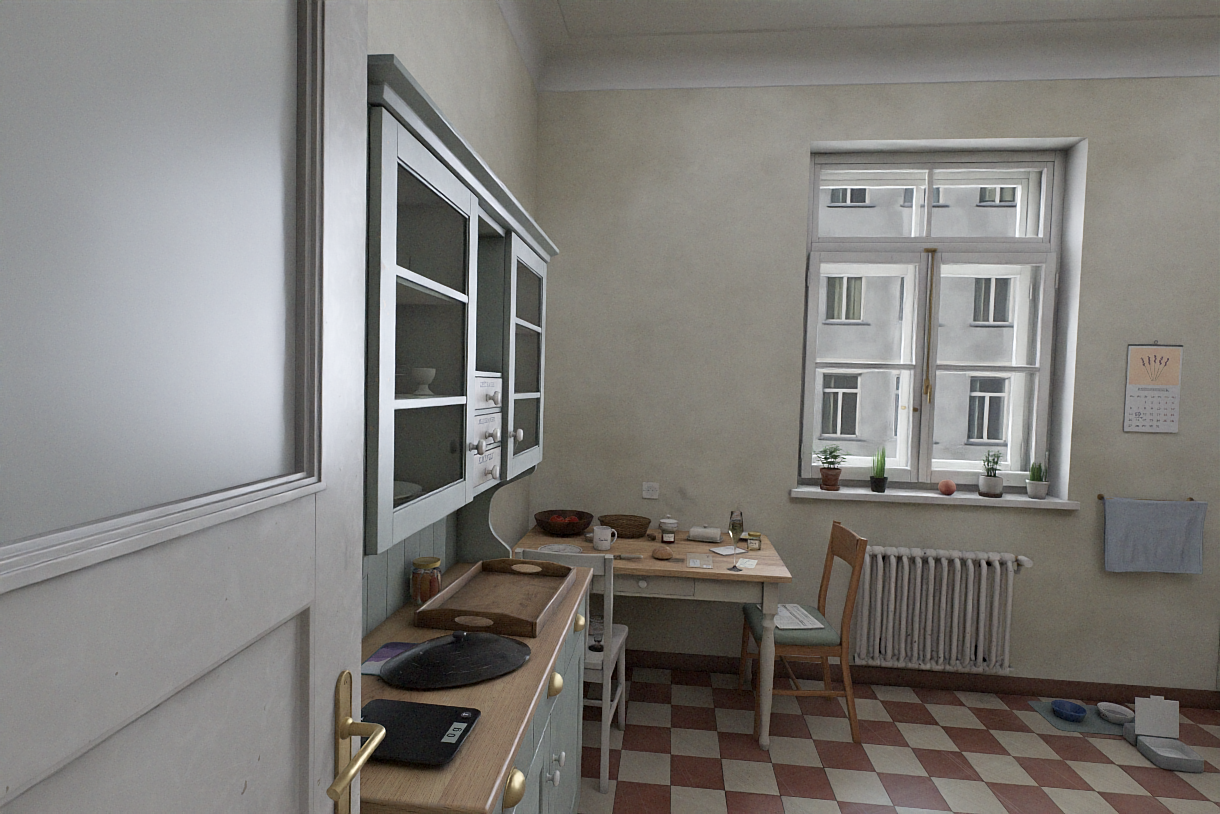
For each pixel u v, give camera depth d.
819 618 2.866
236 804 0.627
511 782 1.121
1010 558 3.014
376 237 0.918
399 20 1.669
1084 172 3.045
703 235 3.235
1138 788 2.424
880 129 3.123
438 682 1.263
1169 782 2.467
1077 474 3.089
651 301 3.276
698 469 3.285
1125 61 2.980
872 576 3.141
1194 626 3.060
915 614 3.046
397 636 1.521
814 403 3.329
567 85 3.272
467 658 1.320
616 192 3.274
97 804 0.466
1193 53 2.940
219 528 0.569
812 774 2.459
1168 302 3.016
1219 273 2.987
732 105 3.194
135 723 0.499
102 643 0.450
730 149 3.204
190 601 0.536
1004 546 3.139
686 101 3.218
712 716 2.872
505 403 1.665
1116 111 3.007
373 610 1.553
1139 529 2.999
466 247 1.308
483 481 1.513
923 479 3.269
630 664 3.352
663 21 2.935
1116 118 3.008
